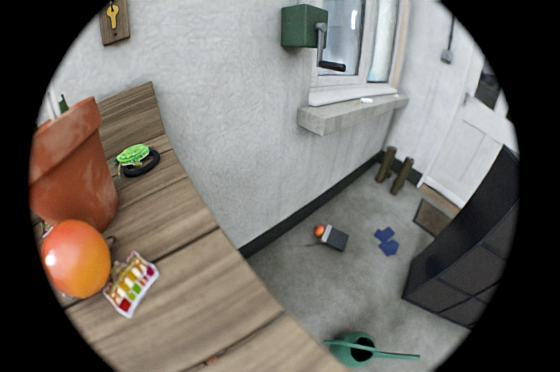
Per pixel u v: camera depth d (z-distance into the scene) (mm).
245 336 112
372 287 849
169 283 136
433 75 939
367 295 817
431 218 1178
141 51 249
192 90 381
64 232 82
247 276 149
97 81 218
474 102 813
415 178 1477
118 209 199
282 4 360
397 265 931
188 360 87
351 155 1210
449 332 510
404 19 787
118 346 78
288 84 554
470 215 481
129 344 83
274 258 1024
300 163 848
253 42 397
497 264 311
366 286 859
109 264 118
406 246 1027
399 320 669
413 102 1204
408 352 513
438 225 1116
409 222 1180
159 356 84
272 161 715
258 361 93
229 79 425
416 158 1400
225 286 140
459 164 1147
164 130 366
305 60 535
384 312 724
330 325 715
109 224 177
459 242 491
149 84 286
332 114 601
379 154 1718
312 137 800
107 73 225
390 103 904
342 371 82
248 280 146
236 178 640
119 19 167
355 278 904
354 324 703
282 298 841
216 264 156
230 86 439
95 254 100
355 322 710
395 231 1130
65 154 93
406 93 1219
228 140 534
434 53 832
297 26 368
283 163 766
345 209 1305
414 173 1469
